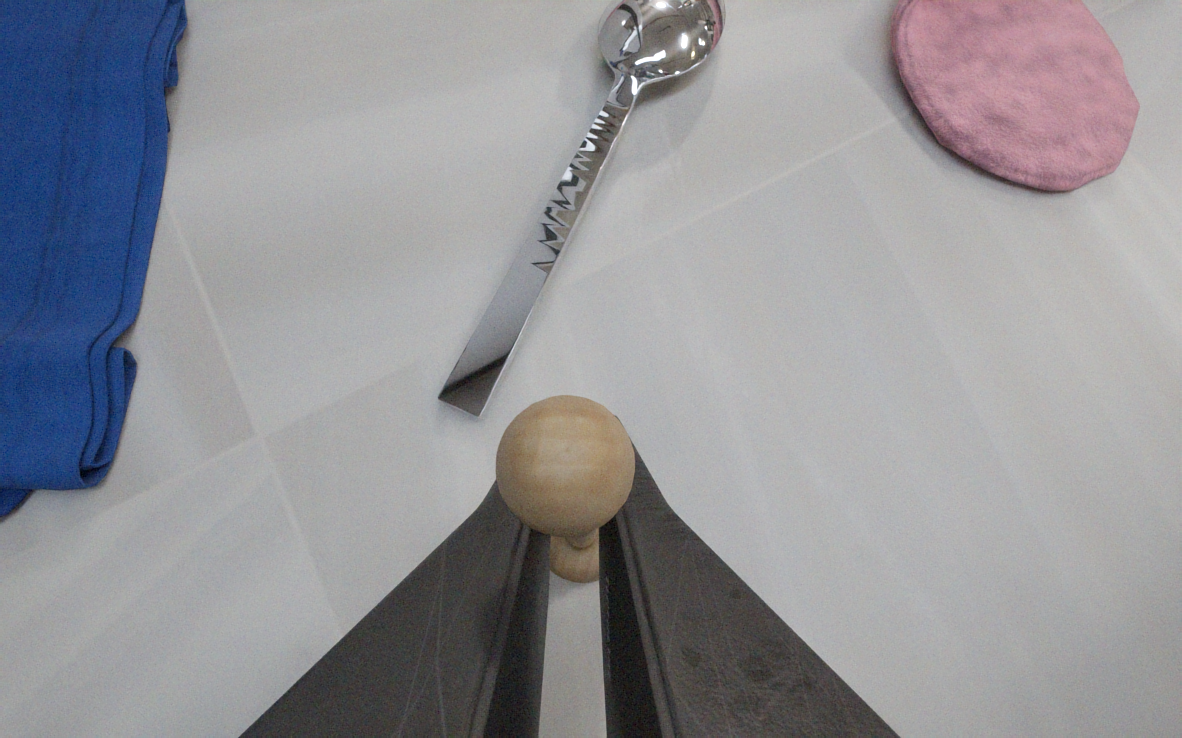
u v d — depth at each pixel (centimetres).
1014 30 19.9
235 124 19.5
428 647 5.0
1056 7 20.2
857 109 19.6
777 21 20.8
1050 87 18.9
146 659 14.3
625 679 6.4
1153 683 14.1
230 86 20.0
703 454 15.9
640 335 17.0
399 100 19.8
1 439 15.0
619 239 18.0
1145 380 16.5
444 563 6.1
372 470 15.8
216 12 21.0
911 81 19.2
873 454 15.9
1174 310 17.2
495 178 18.8
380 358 16.8
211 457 15.9
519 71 20.1
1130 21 20.8
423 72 20.1
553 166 18.9
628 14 18.6
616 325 17.1
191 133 19.3
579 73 20.1
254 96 19.8
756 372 16.6
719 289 17.5
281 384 16.6
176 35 19.9
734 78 20.0
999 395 16.4
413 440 16.0
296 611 14.7
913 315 17.2
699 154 19.0
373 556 15.1
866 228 18.1
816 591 14.8
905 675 14.2
